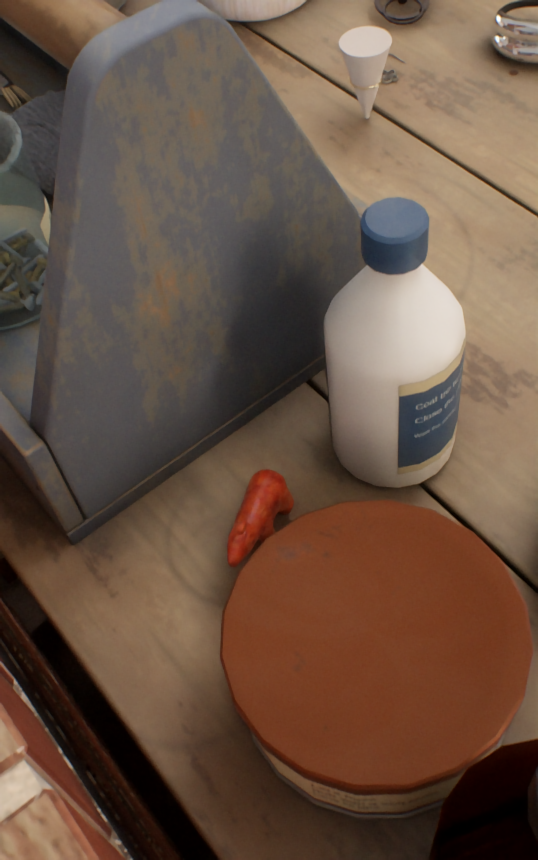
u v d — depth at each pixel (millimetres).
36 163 522
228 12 626
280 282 392
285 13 632
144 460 408
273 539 351
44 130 533
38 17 318
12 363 466
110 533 416
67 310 325
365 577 339
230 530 411
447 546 343
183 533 412
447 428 391
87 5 310
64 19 310
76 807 287
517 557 390
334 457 427
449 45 597
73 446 372
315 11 633
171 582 399
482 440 424
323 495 416
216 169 329
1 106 590
